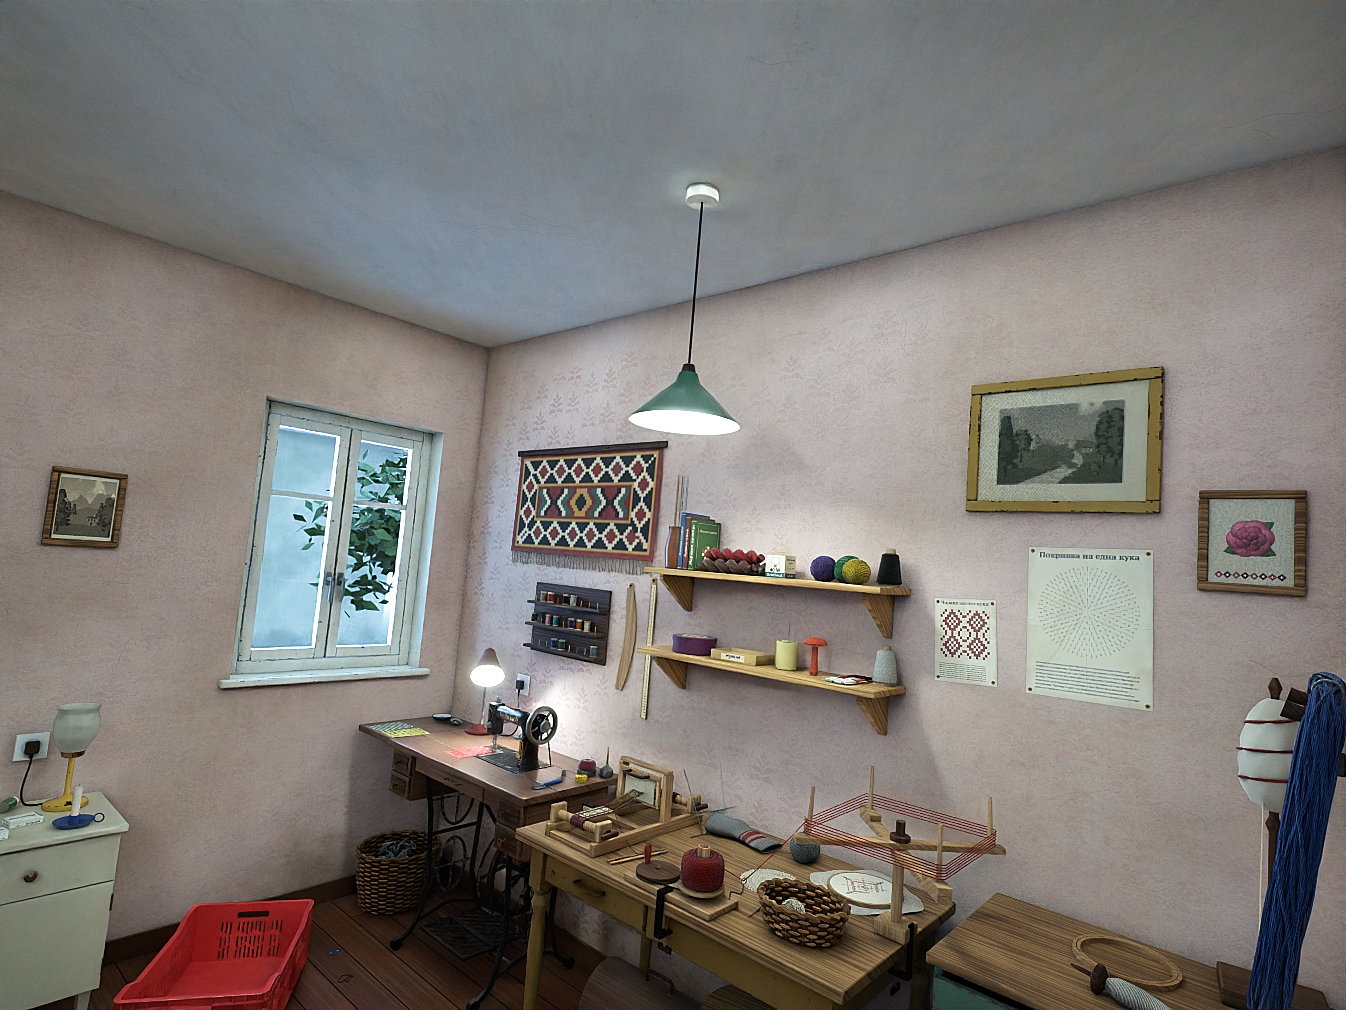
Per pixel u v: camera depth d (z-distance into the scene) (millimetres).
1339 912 1472
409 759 2906
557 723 2776
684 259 2474
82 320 2527
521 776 2633
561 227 2307
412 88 1665
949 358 2137
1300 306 1622
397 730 3139
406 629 3532
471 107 1718
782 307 2556
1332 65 1377
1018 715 1903
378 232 2455
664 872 1874
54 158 2129
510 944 2921
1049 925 1699
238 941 2650
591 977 2309
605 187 2037
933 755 2035
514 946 2908
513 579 3393
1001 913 1741
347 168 2048
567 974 2744
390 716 3370
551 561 3227
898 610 2150
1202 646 1666
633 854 2046
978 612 1998
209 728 2821
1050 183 1843
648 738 2733
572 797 2565
